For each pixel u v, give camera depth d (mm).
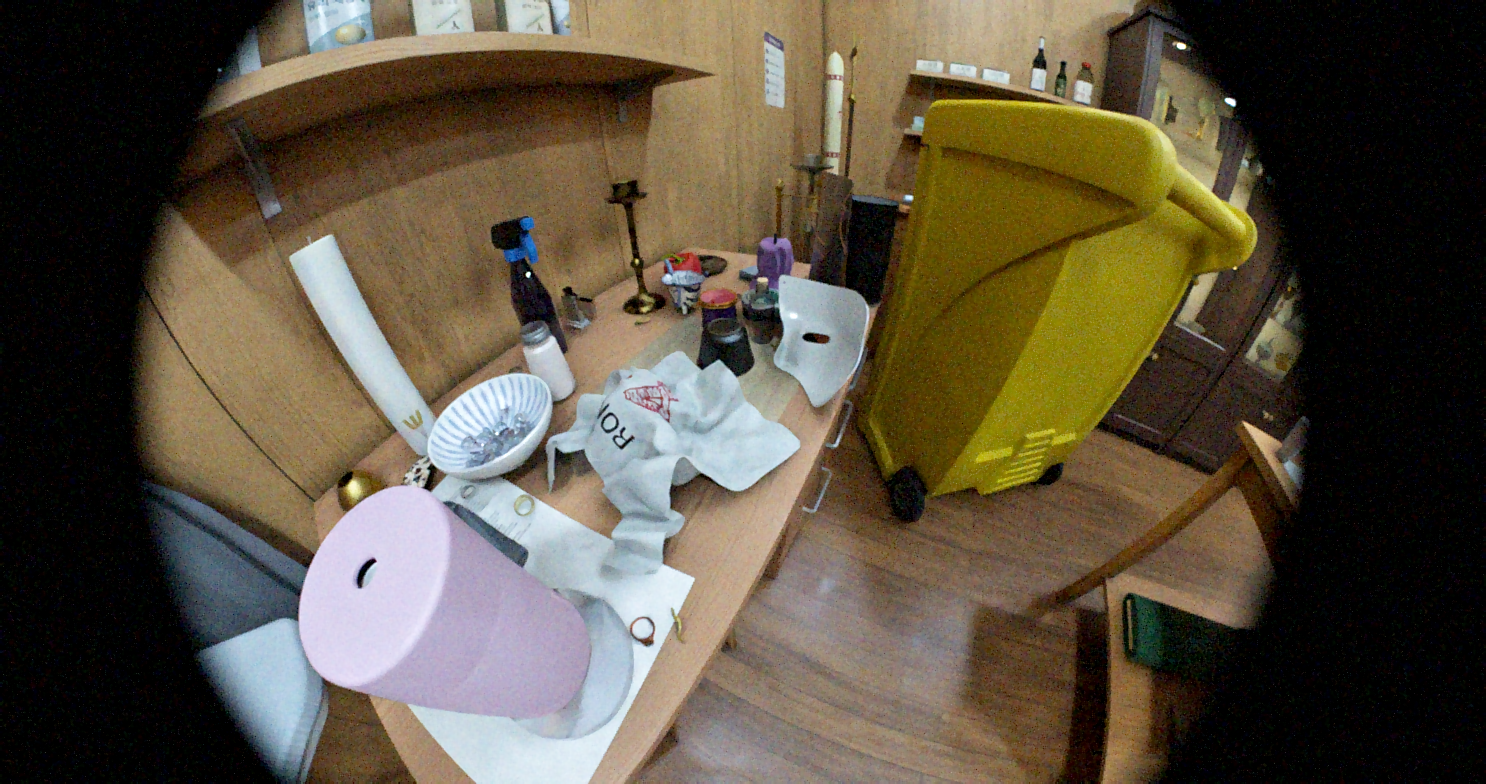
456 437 352
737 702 713
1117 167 255
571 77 419
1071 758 351
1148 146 192
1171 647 312
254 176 136
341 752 239
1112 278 464
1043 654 630
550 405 354
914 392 1050
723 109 865
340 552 79
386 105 239
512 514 301
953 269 757
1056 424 813
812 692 717
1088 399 746
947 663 707
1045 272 481
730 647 823
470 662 82
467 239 435
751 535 284
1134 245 404
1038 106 356
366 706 329
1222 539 562
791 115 1262
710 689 744
